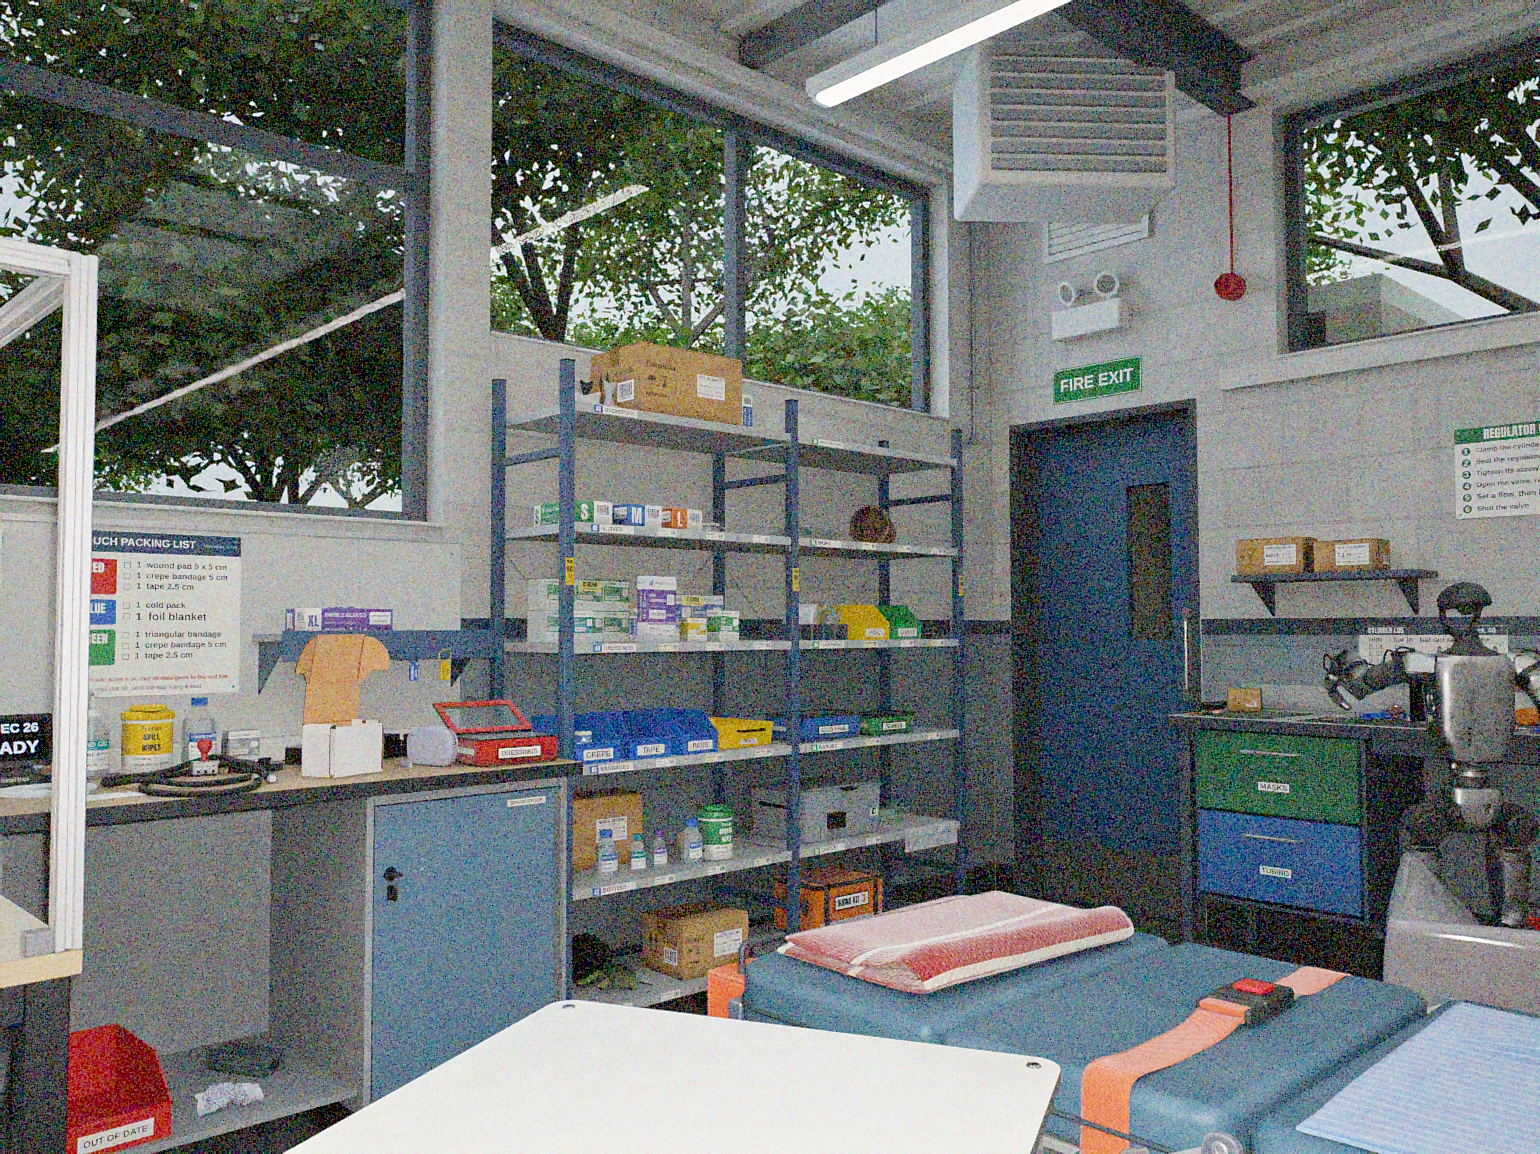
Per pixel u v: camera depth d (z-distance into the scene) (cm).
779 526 446.6
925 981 128.8
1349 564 406.3
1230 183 458.1
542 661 373.9
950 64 460.5
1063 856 522.7
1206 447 464.0
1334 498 428.3
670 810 406.7
